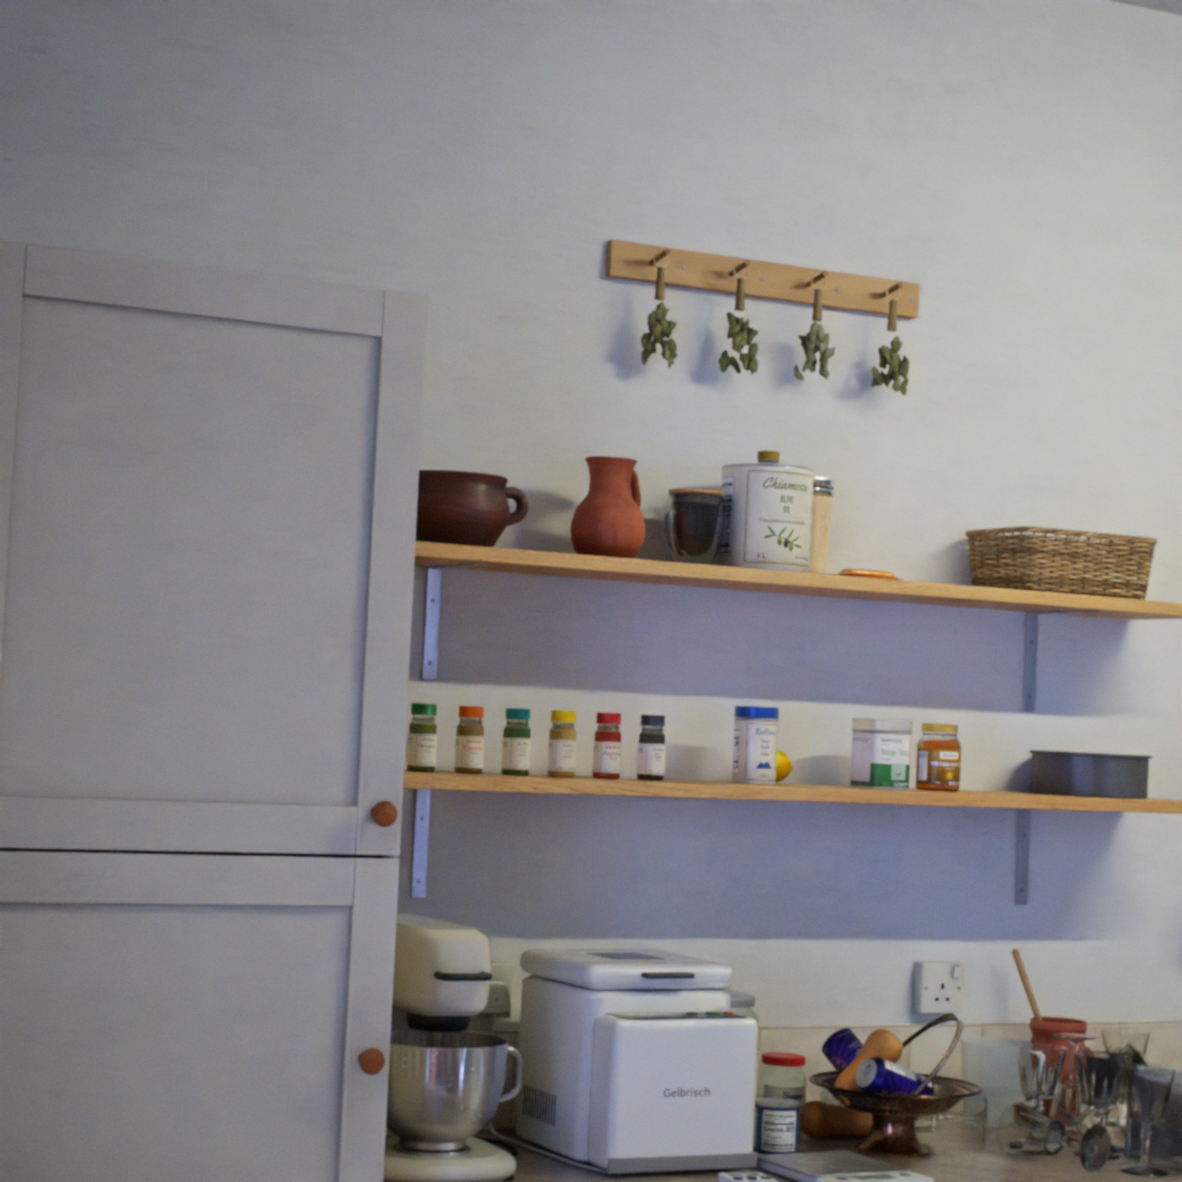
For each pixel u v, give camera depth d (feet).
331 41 12.746
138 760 10.270
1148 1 14.986
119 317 10.279
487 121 13.130
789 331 13.935
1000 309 14.587
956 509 14.414
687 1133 11.931
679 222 13.636
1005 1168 12.555
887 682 14.172
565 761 12.722
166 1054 10.294
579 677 13.296
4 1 11.995
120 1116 10.201
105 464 10.237
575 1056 12.091
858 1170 11.918
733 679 13.720
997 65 14.619
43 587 10.110
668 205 13.607
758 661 13.794
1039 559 13.851
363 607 10.732
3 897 9.982
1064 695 14.729
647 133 13.559
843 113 14.130
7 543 10.022
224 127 12.478
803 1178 11.835
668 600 13.549
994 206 14.585
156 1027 10.278
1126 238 15.017
